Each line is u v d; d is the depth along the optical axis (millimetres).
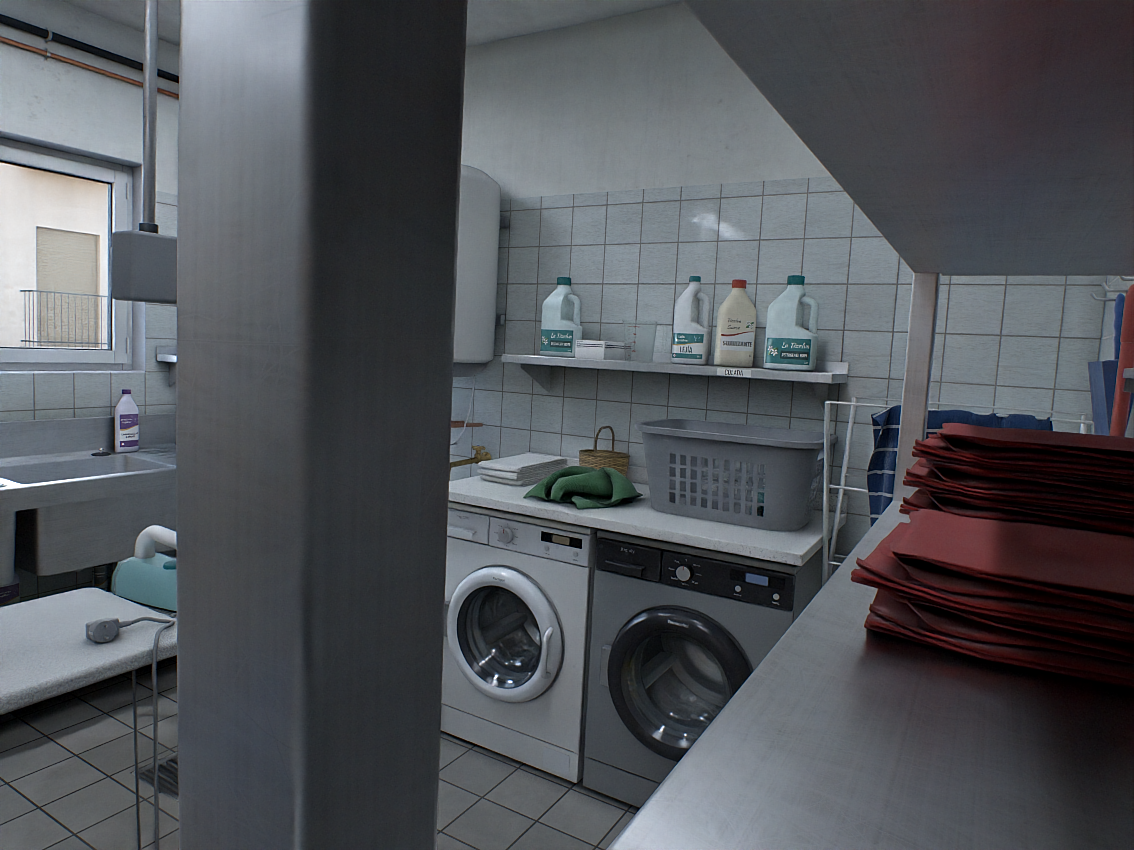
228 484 100
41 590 2969
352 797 104
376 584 104
